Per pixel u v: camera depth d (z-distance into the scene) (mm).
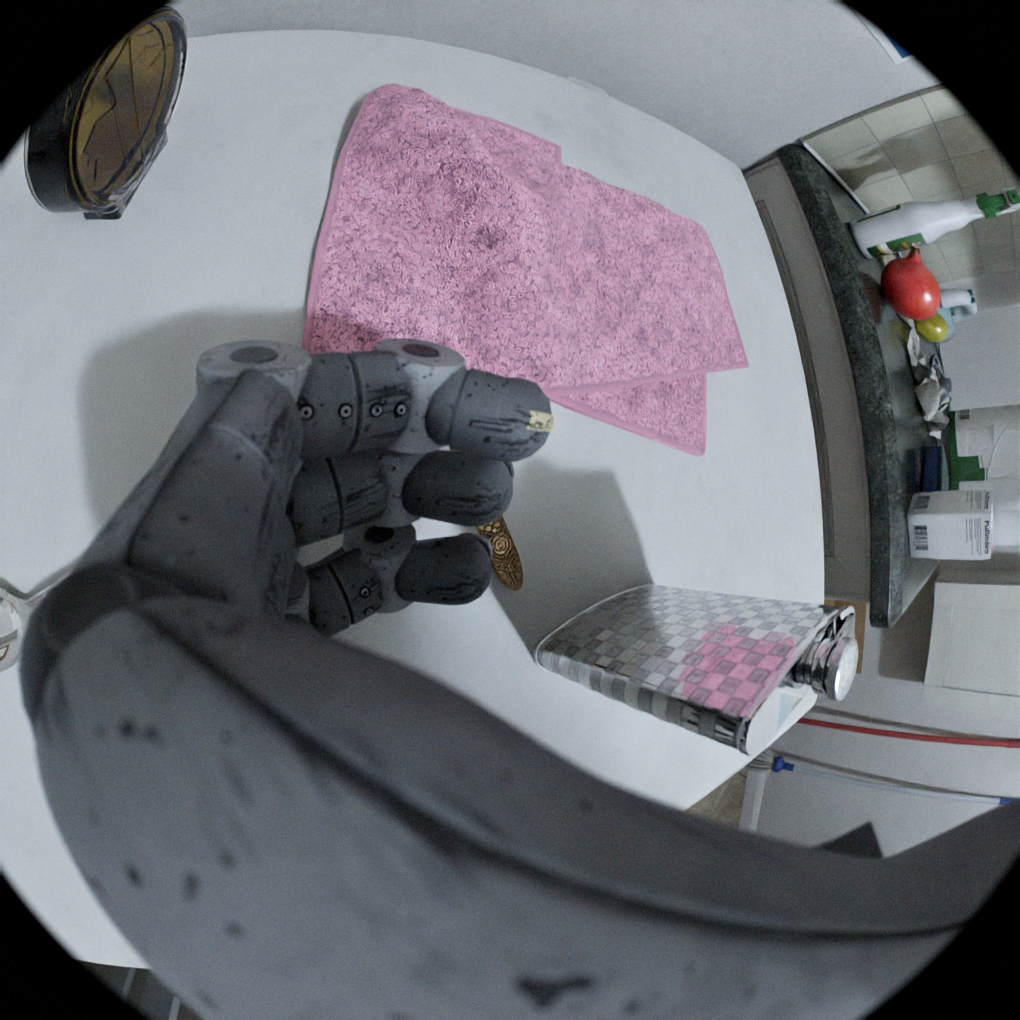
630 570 257
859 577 437
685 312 275
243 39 137
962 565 921
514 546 218
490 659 217
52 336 119
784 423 345
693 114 349
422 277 187
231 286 161
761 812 1661
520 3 202
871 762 1190
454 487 135
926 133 225
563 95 249
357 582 139
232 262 160
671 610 205
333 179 179
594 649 198
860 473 424
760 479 322
